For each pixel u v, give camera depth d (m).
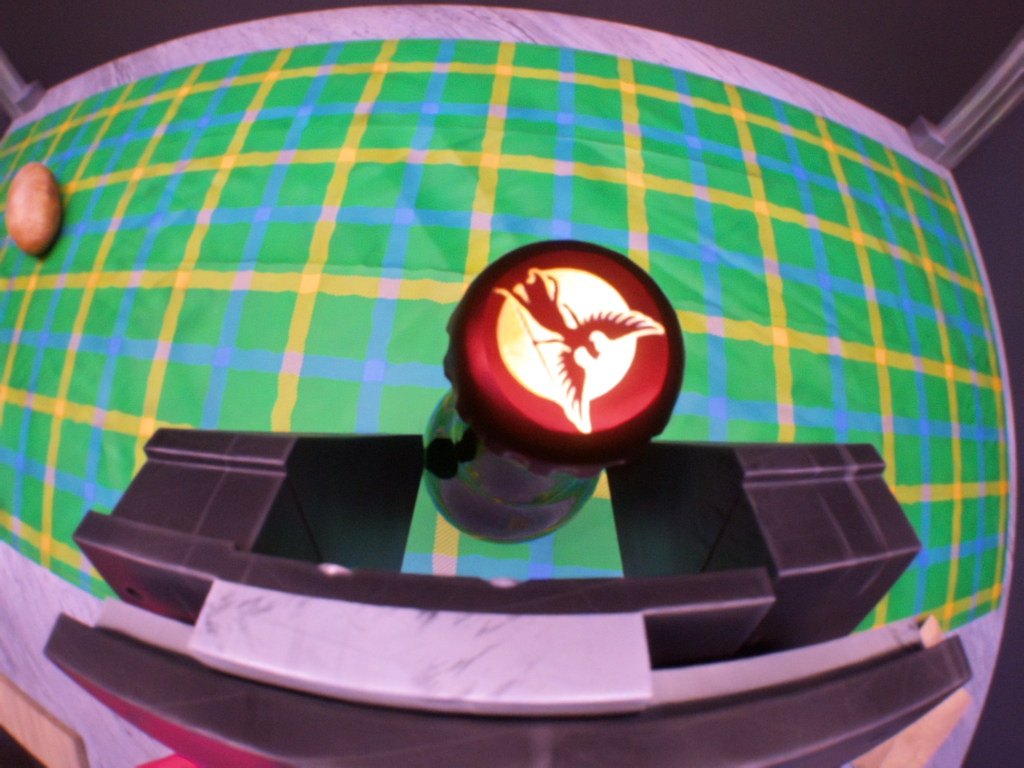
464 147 0.333
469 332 0.055
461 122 0.339
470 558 0.265
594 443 0.053
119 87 0.354
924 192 0.371
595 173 0.333
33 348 0.276
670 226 0.325
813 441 0.292
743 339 0.307
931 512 0.283
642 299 0.057
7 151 0.336
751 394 0.298
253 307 0.294
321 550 0.067
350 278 0.302
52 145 0.334
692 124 0.355
